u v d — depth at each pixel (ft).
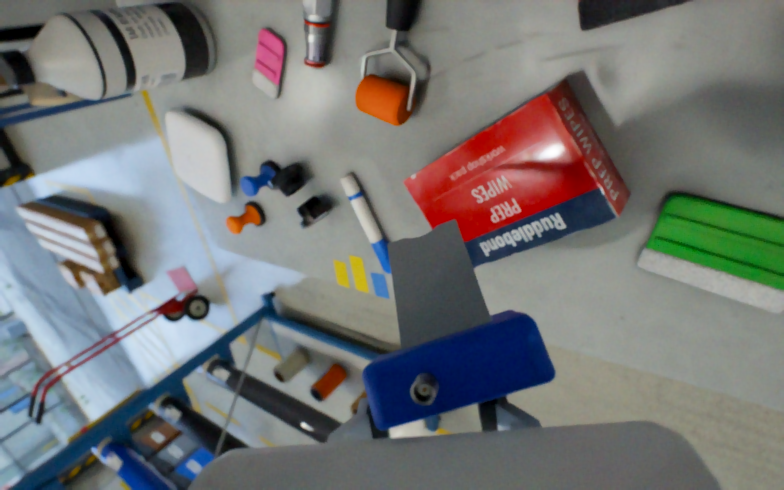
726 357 1.236
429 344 0.696
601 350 1.463
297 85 1.686
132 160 9.556
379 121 1.542
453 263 0.886
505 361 0.645
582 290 1.397
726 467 4.741
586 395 5.382
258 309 8.574
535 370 0.631
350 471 0.572
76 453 6.156
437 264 0.902
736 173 1.021
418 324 0.802
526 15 1.117
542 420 6.035
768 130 0.952
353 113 1.593
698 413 4.628
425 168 1.323
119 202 11.132
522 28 1.137
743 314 1.157
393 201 1.684
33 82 1.466
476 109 1.314
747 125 0.968
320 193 1.910
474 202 1.280
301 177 1.842
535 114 1.062
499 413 0.710
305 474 0.579
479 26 1.196
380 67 1.436
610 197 1.072
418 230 1.681
